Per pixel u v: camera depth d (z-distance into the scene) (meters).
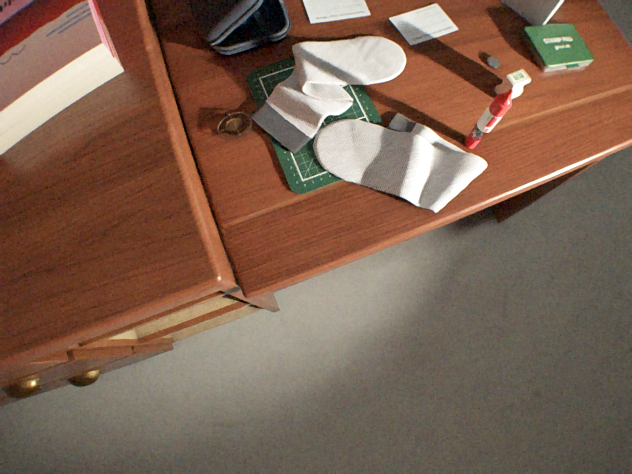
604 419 1.137
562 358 1.185
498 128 0.515
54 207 0.329
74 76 0.321
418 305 1.223
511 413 1.154
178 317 0.863
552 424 1.142
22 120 0.323
